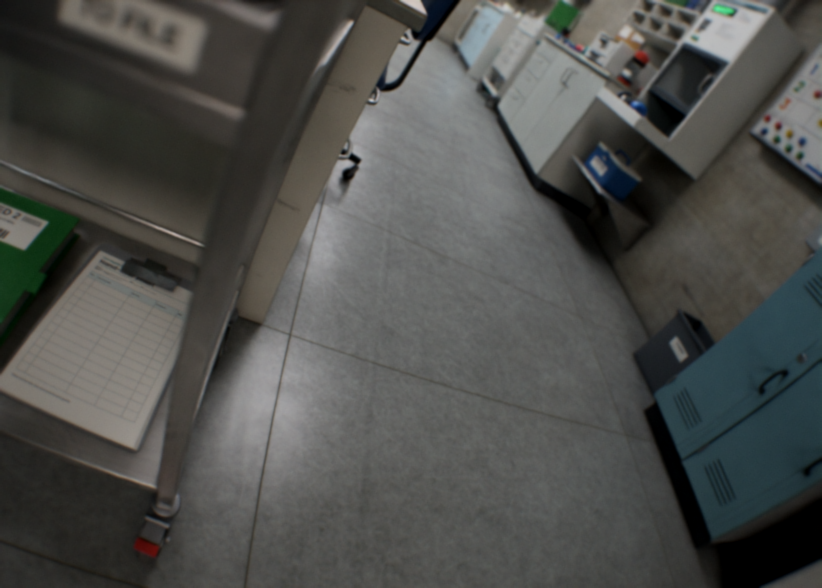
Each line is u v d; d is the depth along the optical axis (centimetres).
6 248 50.7
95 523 52.9
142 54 16.7
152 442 50.4
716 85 183.2
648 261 236.2
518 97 350.1
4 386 42.3
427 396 110.4
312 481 78.9
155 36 16.3
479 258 177.0
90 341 53.8
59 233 58.1
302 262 121.5
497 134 347.7
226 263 24.6
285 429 83.9
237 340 92.5
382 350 113.9
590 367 162.8
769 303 122.6
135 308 61.8
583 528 103.0
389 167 194.4
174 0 15.4
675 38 222.8
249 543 64.4
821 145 150.7
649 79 252.3
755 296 167.6
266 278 90.3
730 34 179.2
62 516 50.6
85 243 64.2
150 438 50.6
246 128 19.5
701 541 116.6
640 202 257.0
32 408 43.2
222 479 69.9
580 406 141.3
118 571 50.2
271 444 80.0
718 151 207.2
